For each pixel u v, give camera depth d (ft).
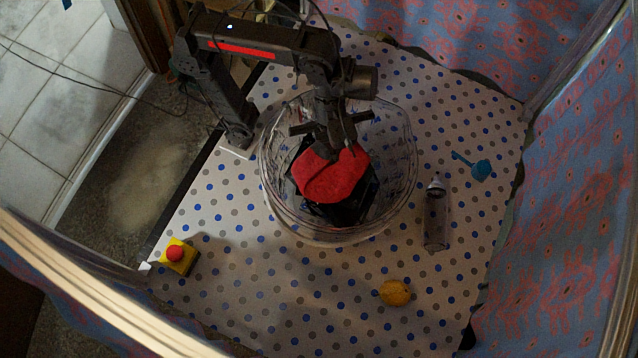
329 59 2.197
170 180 6.136
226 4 5.361
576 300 1.826
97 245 5.712
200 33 2.256
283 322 3.096
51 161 6.181
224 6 5.346
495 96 3.932
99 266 2.368
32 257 1.235
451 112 3.839
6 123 6.421
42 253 1.264
